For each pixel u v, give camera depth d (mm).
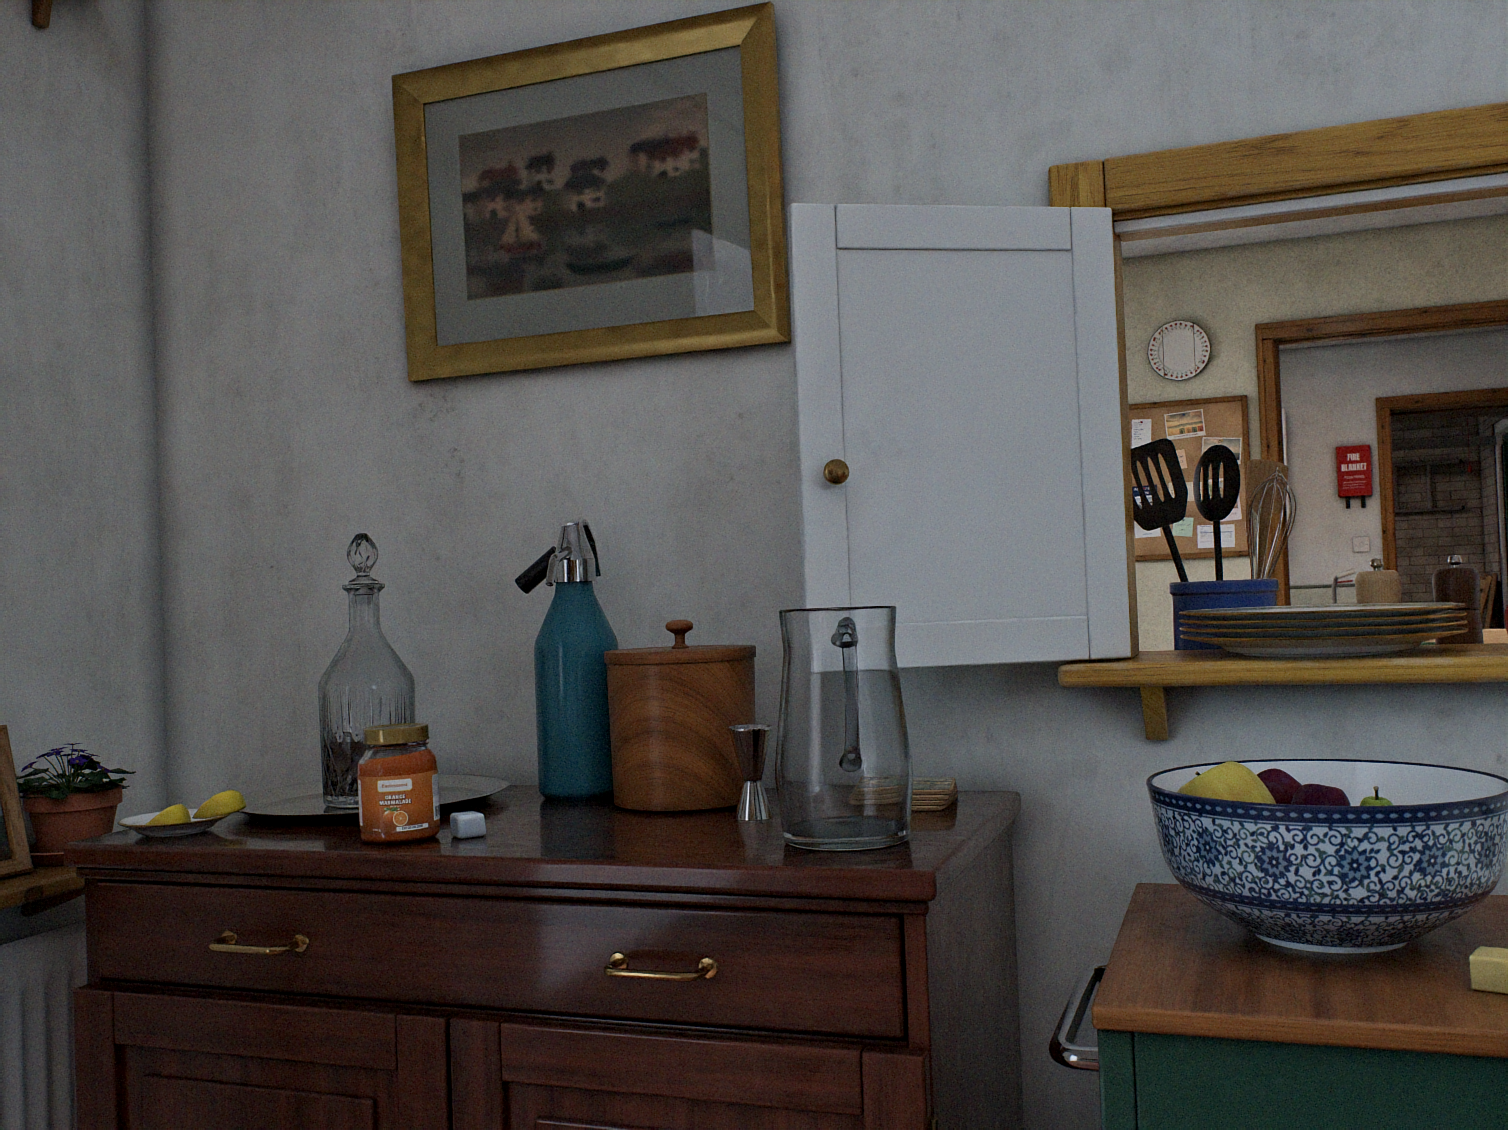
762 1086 1075
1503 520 10466
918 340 1351
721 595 1572
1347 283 5304
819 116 1536
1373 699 1338
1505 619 1387
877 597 1337
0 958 1501
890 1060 1040
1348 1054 911
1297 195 1364
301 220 1775
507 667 1667
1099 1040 967
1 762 1503
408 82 1686
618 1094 1128
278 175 1788
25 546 1646
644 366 1607
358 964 1221
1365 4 1344
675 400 1593
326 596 1758
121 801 1601
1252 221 1451
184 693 1836
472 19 1690
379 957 1214
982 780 1468
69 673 1700
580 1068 1130
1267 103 1374
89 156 1765
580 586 1499
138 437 1822
